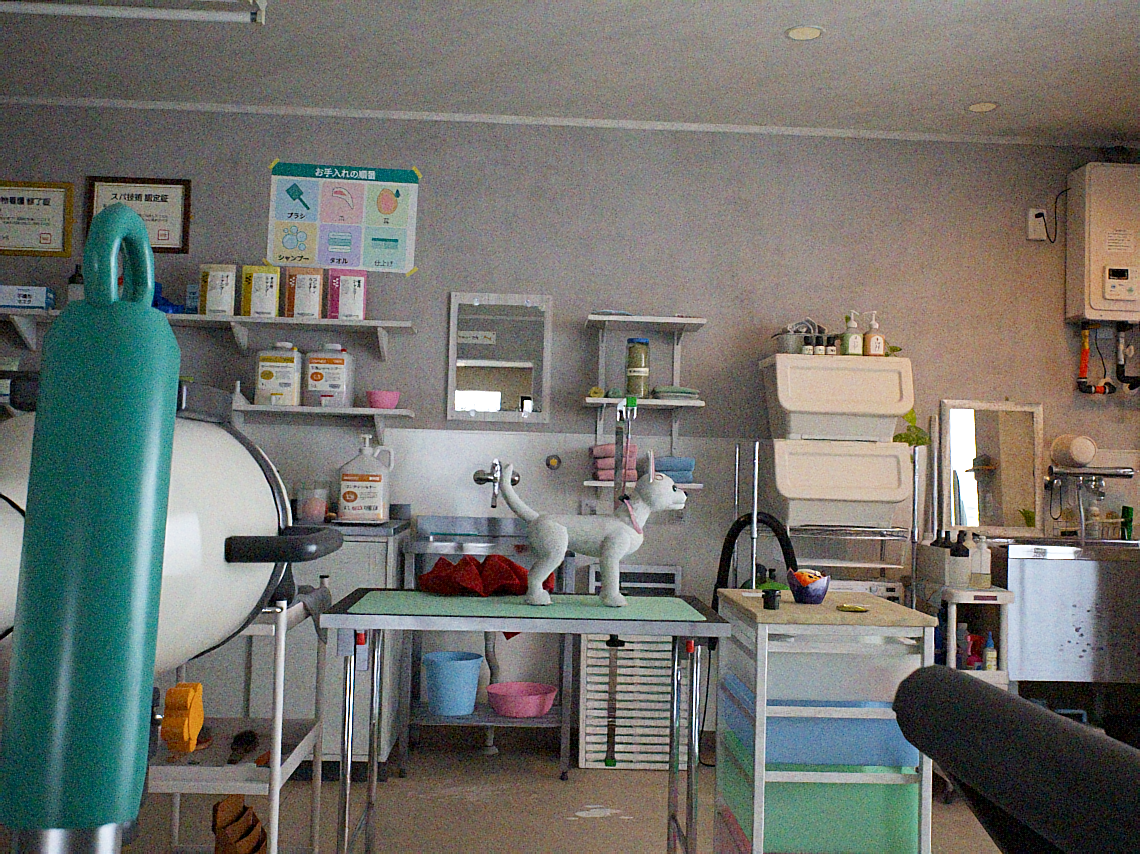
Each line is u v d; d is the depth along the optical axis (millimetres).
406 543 3877
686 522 4349
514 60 3802
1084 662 3815
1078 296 4344
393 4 3369
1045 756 240
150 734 698
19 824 236
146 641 252
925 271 4448
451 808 3521
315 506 3950
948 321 4443
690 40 3583
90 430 247
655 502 2329
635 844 3230
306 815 3410
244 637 3765
